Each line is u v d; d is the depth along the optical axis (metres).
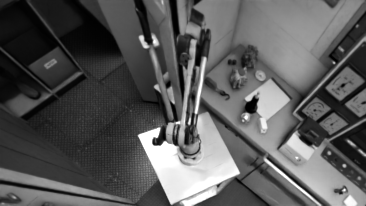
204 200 1.565
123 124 1.563
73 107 1.511
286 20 0.733
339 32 0.657
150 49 0.489
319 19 0.665
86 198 0.771
